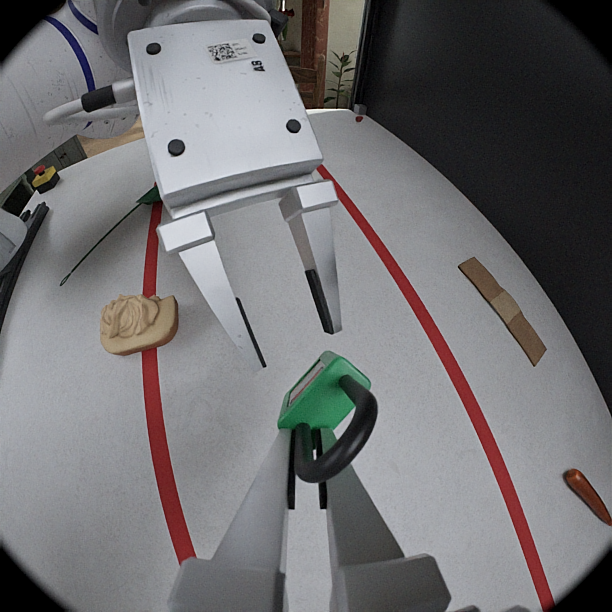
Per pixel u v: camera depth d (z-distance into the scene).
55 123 0.060
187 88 0.065
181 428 0.253
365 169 0.554
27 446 0.199
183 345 0.306
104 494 0.195
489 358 0.317
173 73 0.062
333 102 2.227
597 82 0.155
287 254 0.394
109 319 0.261
